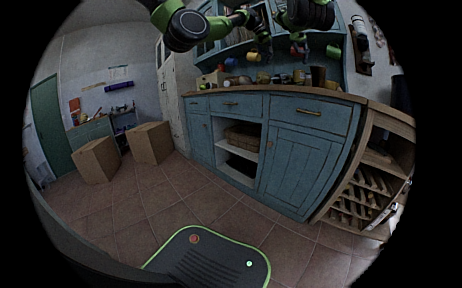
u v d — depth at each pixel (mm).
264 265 232
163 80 1376
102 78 1162
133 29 1128
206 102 906
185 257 284
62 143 759
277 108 500
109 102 1427
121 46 1157
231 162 1209
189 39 174
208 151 1129
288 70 679
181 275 205
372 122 168
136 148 1331
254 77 929
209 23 180
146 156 1349
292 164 526
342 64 314
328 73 456
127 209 682
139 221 606
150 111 2111
